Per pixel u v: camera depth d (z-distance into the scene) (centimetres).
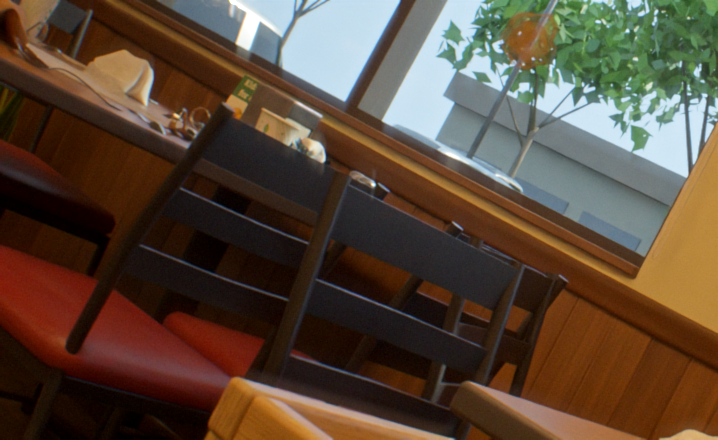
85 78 239.3
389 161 298.6
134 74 259.9
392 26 322.8
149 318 211.5
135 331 195.8
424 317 222.3
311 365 161.4
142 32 347.5
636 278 267.4
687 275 263.2
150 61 344.2
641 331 262.8
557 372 267.2
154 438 239.4
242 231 184.9
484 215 284.0
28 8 256.5
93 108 200.4
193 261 275.3
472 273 184.2
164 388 186.4
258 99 295.1
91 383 175.7
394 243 172.0
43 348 169.9
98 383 176.9
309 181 189.1
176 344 204.1
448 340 181.6
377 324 171.4
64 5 316.5
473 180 299.0
